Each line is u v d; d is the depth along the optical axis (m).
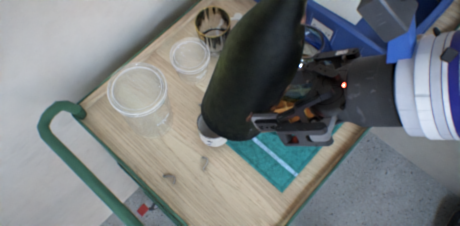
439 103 0.348
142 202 1.691
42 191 1.143
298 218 1.658
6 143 0.898
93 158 1.241
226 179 0.829
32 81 0.833
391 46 0.367
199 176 0.832
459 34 0.357
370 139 1.791
